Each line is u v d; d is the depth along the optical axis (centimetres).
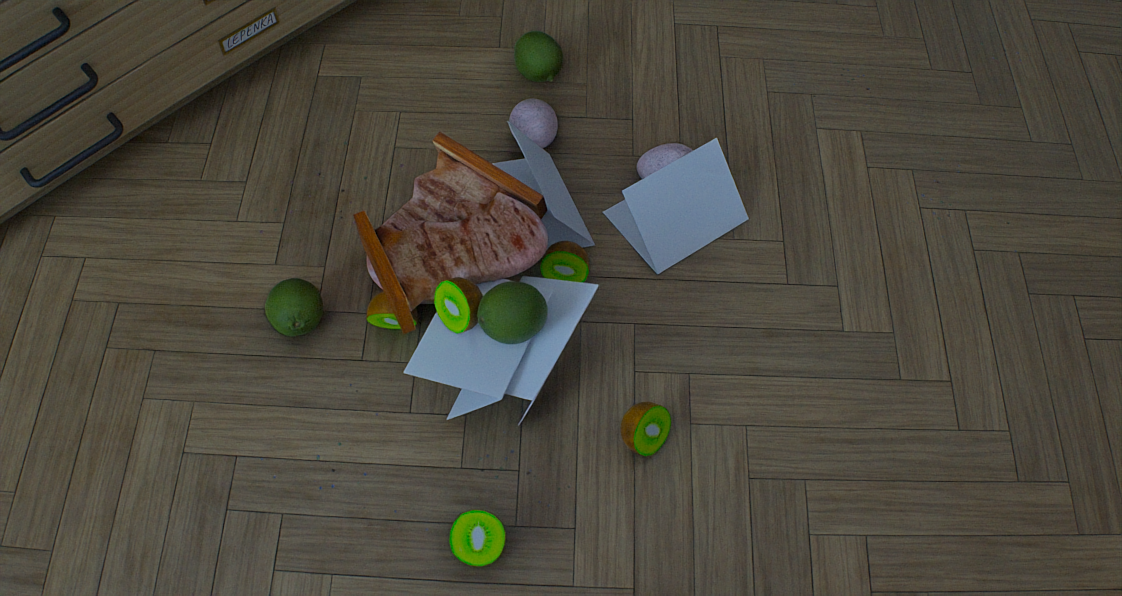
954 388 107.6
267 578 96.1
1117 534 98.7
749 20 136.9
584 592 95.9
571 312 100.0
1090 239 118.4
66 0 99.1
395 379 107.8
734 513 100.2
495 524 95.3
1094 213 120.5
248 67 131.5
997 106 129.6
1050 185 122.7
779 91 130.0
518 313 95.4
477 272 103.4
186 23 112.9
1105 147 126.3
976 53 134.7
